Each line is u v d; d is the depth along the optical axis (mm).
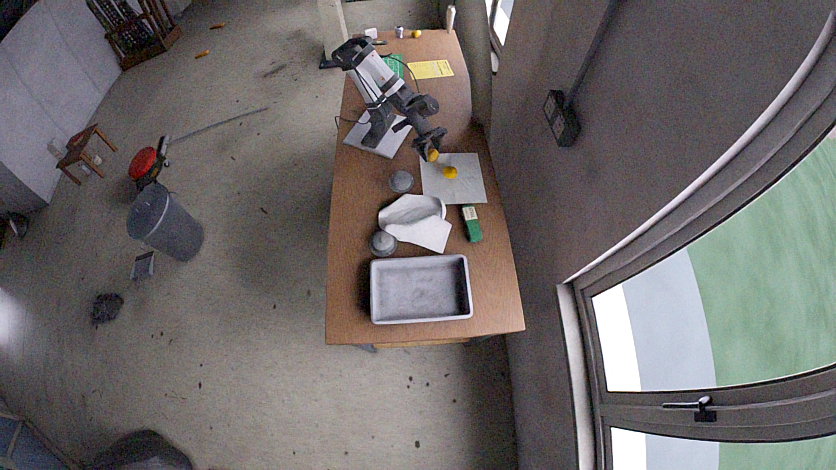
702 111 373
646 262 644
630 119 588
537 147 1142
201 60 2976
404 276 958
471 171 1132
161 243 1540
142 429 1296
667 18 383
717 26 274
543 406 1136
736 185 361
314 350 1649
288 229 1968
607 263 803
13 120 1113
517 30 1141
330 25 2359
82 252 1823
